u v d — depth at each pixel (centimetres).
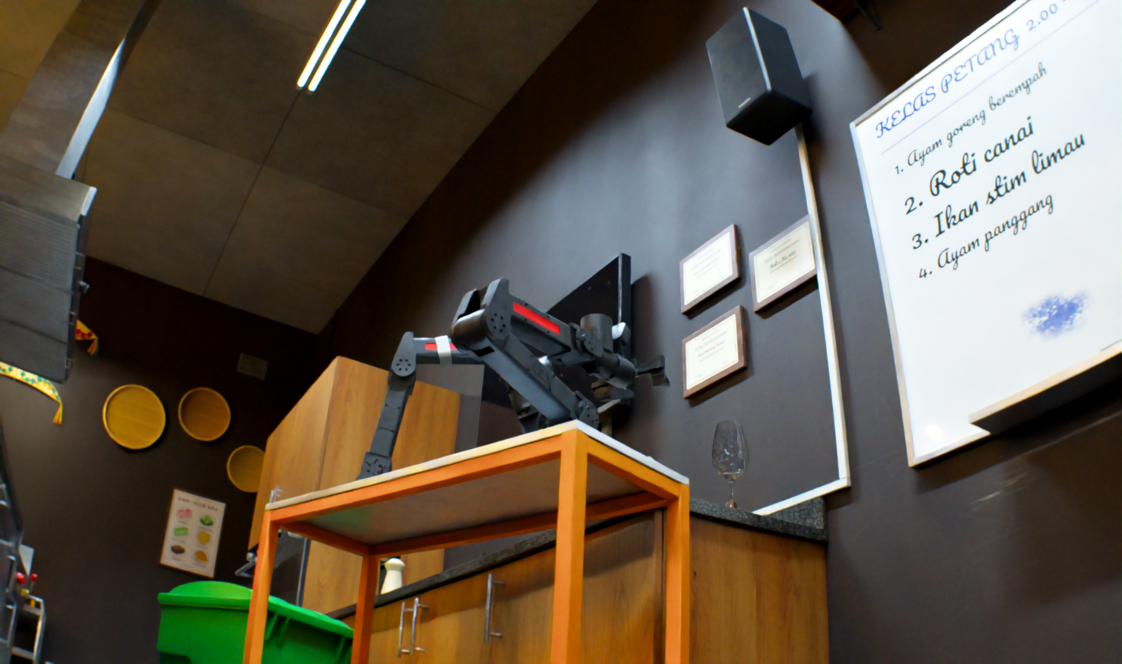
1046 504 133.4
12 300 271.9
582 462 126.2
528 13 406.1
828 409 191.4
